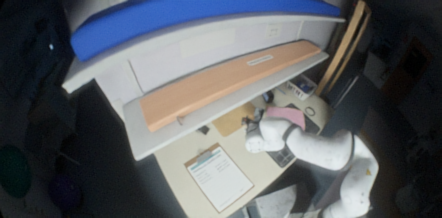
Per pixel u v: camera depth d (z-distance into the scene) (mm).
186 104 459
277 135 516
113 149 1566
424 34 985
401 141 1769
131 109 474
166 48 470
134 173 1423
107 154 1505
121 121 1856
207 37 542
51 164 991
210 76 554
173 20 224
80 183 1150
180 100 469
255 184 679
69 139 1482
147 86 523
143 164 1512
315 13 475
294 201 693
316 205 1298
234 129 877
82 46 142
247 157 772
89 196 1089
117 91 444
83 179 1199
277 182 1498
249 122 698
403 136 1912
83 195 1065
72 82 142
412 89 1937
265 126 503
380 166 1532
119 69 400
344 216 266
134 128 426
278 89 1127
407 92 2138
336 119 2128
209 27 250
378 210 1076
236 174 705
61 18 1749
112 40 175
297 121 938
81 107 1940
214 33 547
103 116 1875
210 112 489
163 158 731
